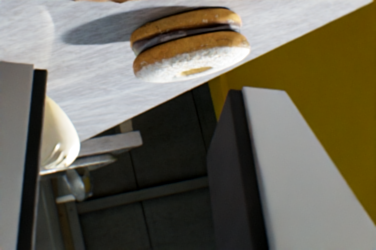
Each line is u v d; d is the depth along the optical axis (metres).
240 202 0.107
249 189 0.106
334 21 2.229
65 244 3.997
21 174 0.100
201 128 4.562
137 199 4.217
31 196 0.100
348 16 2.187
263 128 0.114
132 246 4.184
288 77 2.384
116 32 0.425
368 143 2.152
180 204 4.367
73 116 0.679
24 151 0.103
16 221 0.094
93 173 4.212
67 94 0.571
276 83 2.427
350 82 2.192
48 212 4.047
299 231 0.100
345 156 2.219
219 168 0.120
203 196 4.439
